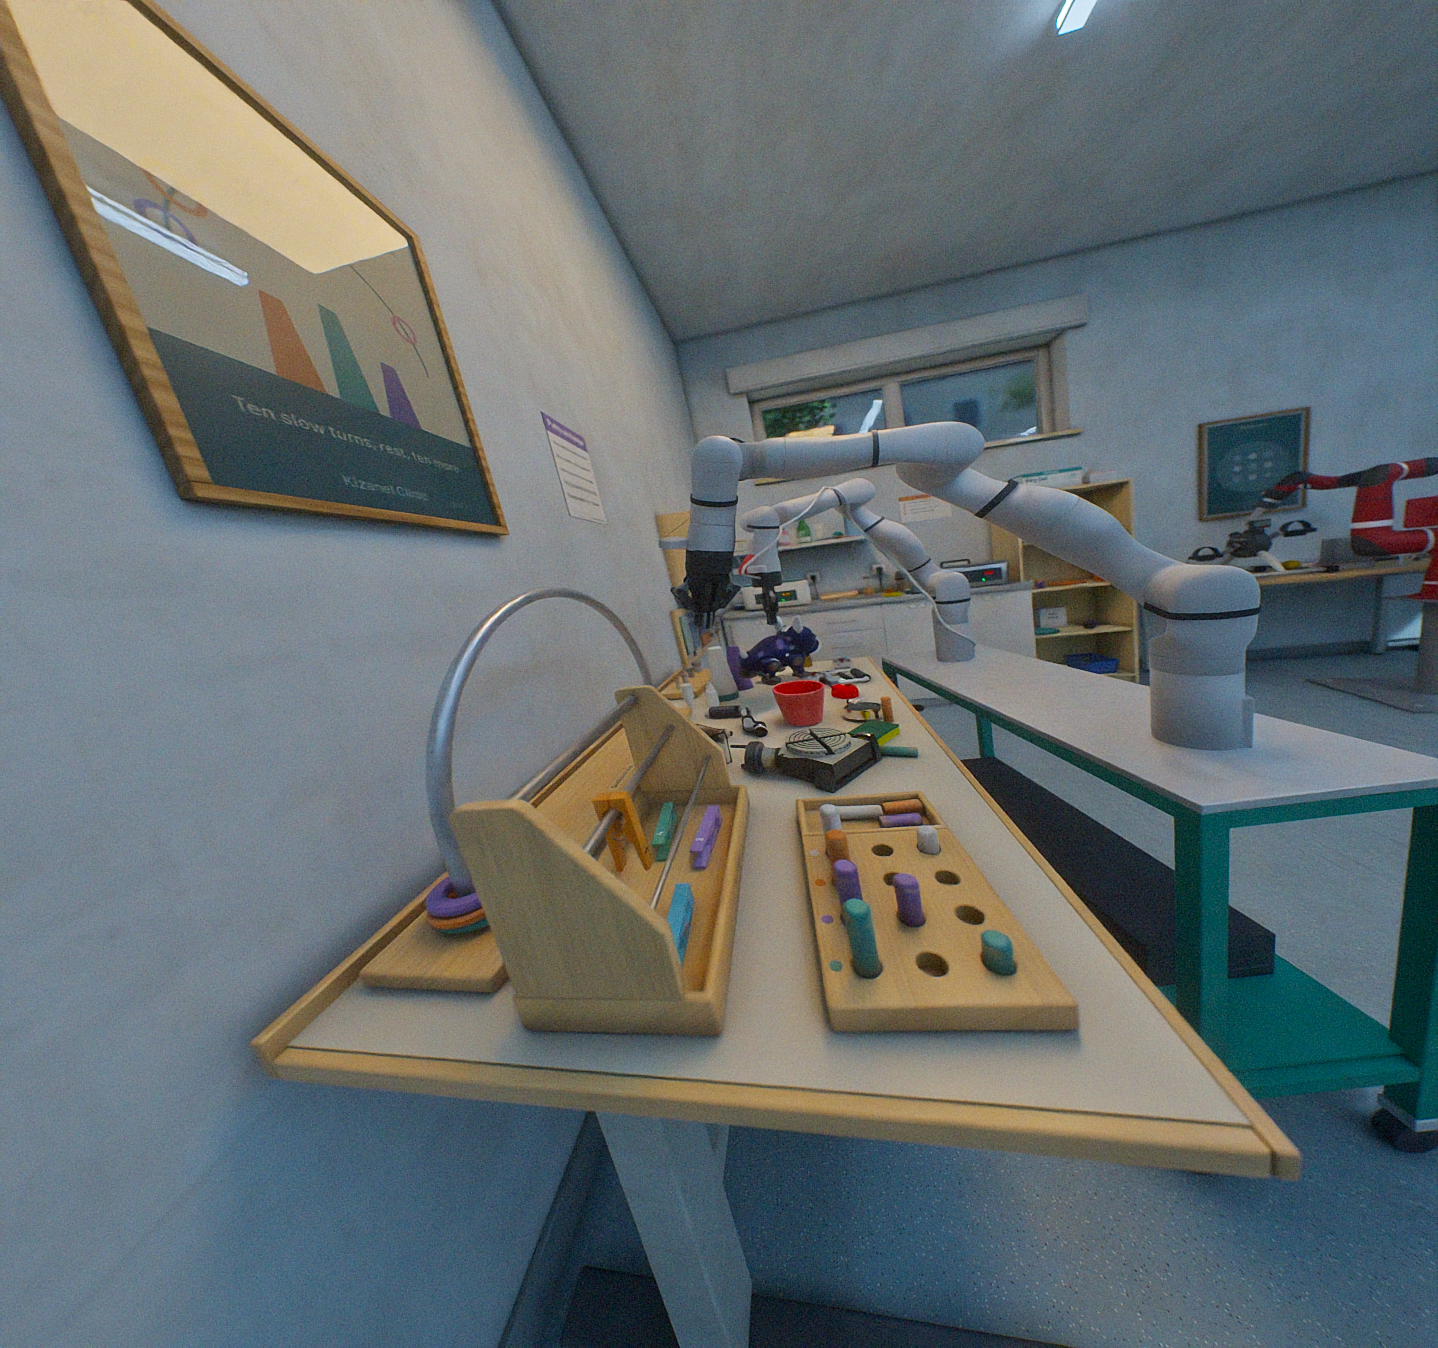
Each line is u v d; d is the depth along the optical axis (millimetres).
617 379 1580
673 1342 520
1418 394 2354
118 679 322
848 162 1713
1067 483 2428
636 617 1348
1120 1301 530
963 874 406
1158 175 1968
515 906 306
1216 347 2436
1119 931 753
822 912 383
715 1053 303
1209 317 2411
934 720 2427
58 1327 256
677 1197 422
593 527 1162
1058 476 2424
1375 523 1972
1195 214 2250
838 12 1243
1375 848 1164
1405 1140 613
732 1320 481
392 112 704
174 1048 317
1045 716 805
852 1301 554
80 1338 262
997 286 2521
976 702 935
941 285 2560
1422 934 556
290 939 392
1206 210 2231
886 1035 300
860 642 2597
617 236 1931
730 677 1167
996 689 988
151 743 332
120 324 344
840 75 1404
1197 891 530
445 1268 471
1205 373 2469
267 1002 370
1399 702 1940
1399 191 2190
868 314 2647
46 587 298
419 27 813
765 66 1353
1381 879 1068
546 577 900
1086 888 836
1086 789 1595
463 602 666
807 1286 570
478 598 698
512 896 305
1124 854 910
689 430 2832
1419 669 2002
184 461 366
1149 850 1258
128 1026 299
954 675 1139
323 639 464
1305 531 2169
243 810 377
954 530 2847
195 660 364
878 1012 297
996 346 2628
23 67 318
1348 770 532
